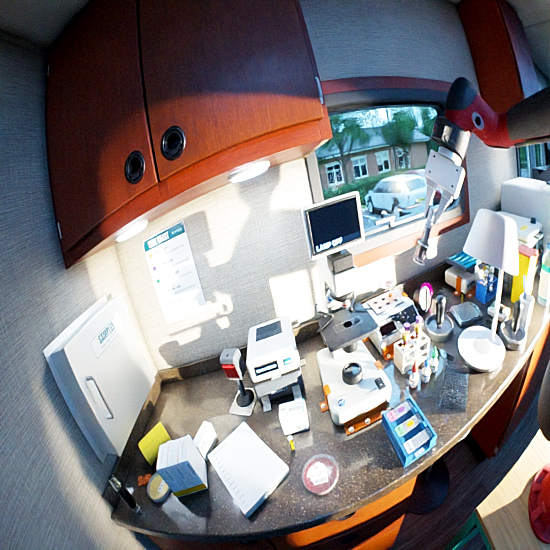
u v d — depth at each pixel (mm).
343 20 636
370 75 707
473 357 486
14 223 235
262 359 651
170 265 804
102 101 352
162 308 841
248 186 775
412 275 937
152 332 865
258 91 412
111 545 290
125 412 516
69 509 217
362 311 593
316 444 519
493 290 639
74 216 408
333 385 606
